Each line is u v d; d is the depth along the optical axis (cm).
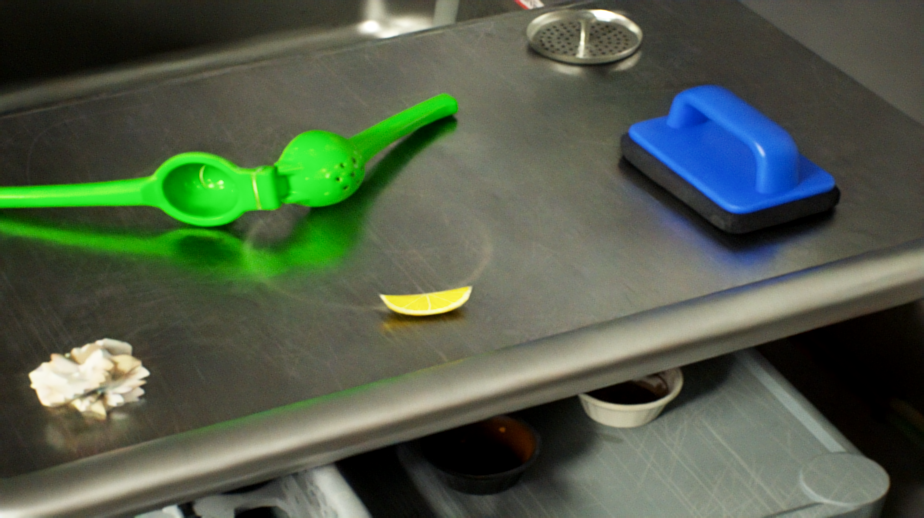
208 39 187.7
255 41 190.1
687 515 112.6
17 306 111.0
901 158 126.1
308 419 98.2
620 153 126.1
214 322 110.0
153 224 118.3
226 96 131.6
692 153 121.7
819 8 135.5
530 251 116.4
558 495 113.9
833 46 135.7
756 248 117.1
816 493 113.6
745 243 117.5
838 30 134.4
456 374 101.4
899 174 124.4
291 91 132.3
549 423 119.5
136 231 117.7
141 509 95.4
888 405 154.3
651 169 122.5
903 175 124.3
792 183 118.0
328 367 106.6
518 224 118.9
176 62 187.4
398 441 100.4
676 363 106.1
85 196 116.8
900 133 128.8
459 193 121.8
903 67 129.2
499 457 116.1
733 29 140.9
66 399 100.7
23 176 122.7
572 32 139.9
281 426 97.7
